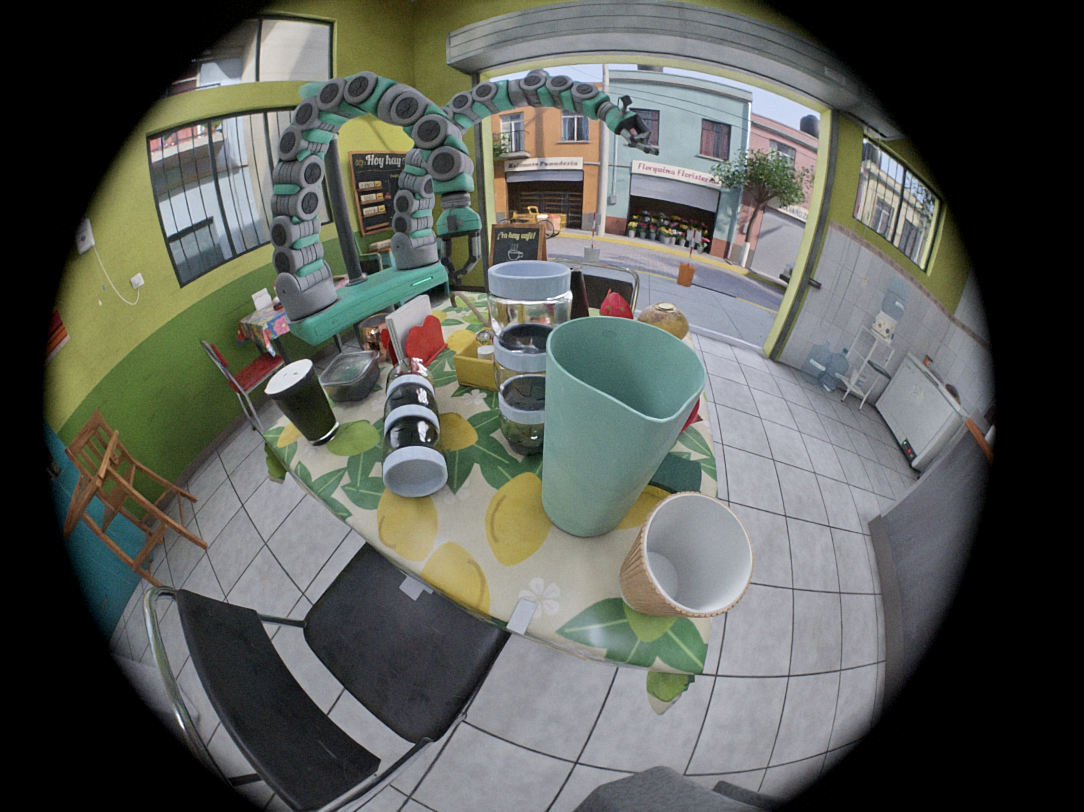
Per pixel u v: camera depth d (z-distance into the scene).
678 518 0.206
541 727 0.452
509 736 0.428
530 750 0.387
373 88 0.220
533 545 0.269
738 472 1.122
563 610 0.214
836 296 1.281
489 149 2.022
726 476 1.115
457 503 0.309
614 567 0.244
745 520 0.920
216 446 1.266
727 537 0.170
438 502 0.309
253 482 1.100
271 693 0.121
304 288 0.514
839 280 1.180
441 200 0.406
